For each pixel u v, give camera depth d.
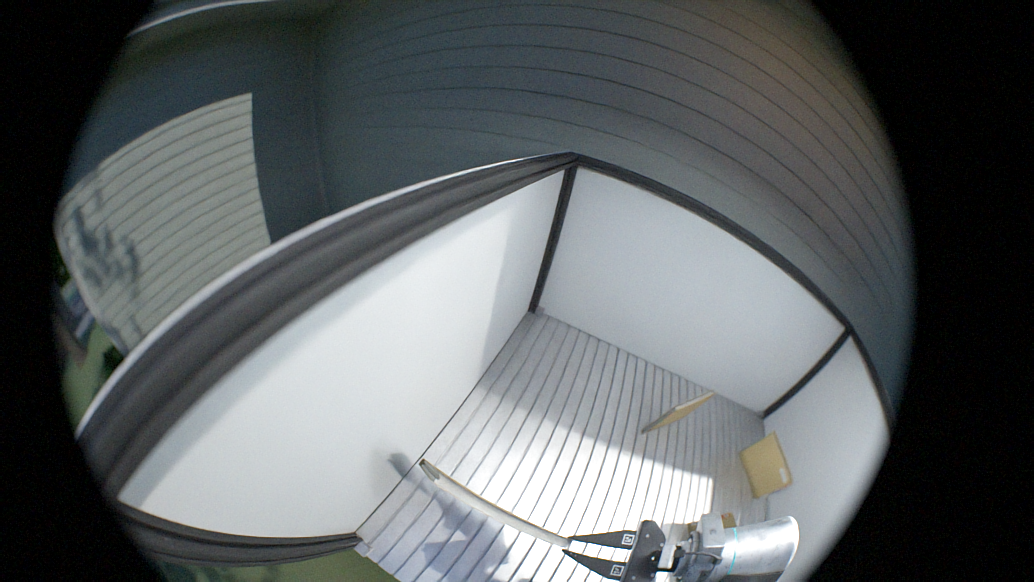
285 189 1.705
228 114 0.866
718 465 0.559
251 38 0.606
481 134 1.085
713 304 0.727
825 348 0.331
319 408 0.228
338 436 0.274
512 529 0.503
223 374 0.089
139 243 0.504
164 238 0.732
